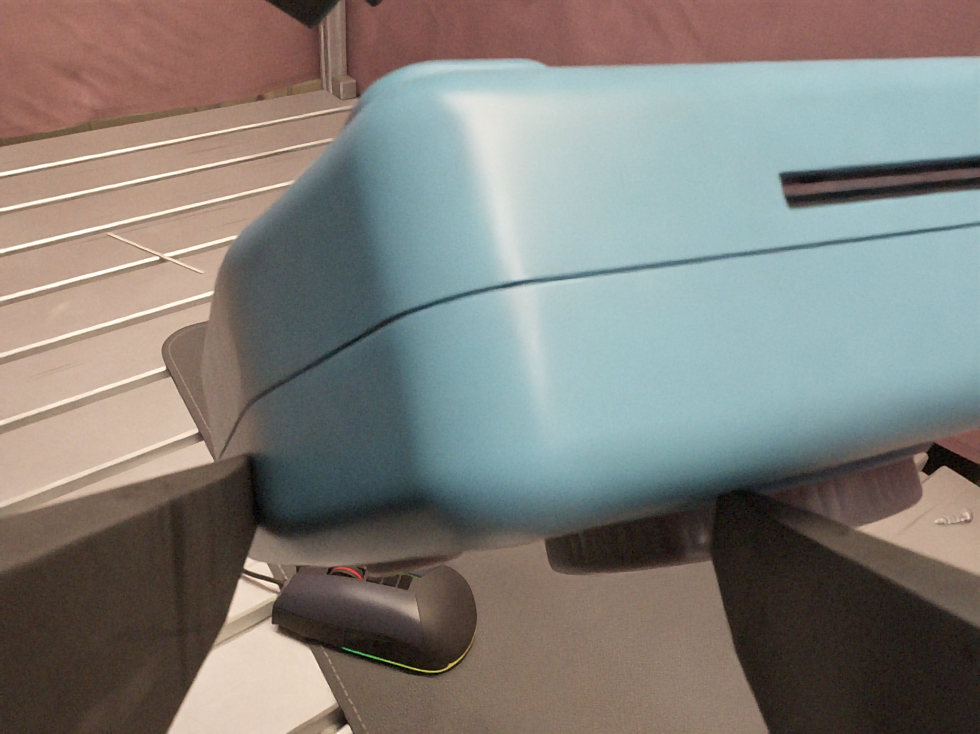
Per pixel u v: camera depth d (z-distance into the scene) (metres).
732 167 0.081
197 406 0.464
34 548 0.066
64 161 0.690
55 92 0.722
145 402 0.466
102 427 0.448
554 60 0.623
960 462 0.721
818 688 0.083
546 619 0.371
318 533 0.091
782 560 0.090
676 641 0.367
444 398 0.070
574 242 0.073
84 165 0.686
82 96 0.741
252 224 0.099
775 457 0.078
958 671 0.064
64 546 0.068
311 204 0.083
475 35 0.696
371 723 0.327
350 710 0.331
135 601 0.079
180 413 0.461
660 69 0.082
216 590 0.097
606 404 0.071
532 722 0.333
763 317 0.078
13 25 0.674
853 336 0.081
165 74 0.768
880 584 0.073
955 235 0.089
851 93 0.088
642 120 0.078
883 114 0.089
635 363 0.073
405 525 0.077
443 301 0.072
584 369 0.071
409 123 0.073
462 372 0.070
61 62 0.715
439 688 0.341
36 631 0.065
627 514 0.075
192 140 0.747
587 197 0.074
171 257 0.592
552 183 0.073
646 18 0.550
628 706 0.341
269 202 0.660
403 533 0.079
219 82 0.798
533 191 0.073
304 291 0.086
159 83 0.770
